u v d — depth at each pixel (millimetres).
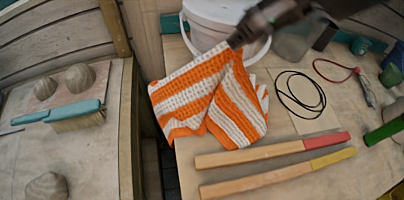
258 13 98
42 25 324
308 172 269
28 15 281
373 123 336
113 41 411
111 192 315
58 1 286
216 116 279
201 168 271
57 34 368
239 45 181
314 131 318
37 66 438
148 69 591
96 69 441
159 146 1049
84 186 317
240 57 200
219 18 227
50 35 361
